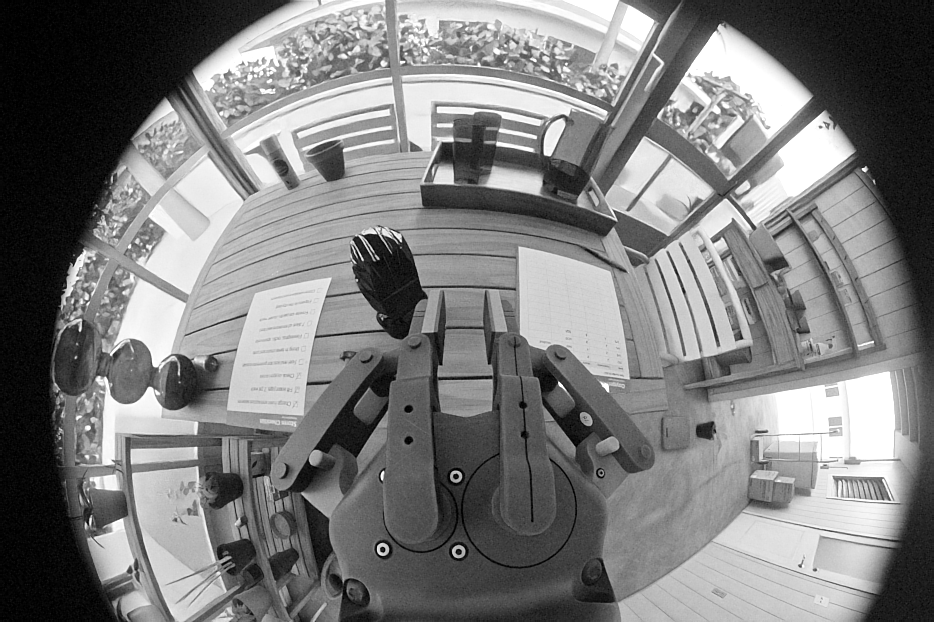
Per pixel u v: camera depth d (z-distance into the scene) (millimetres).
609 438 57
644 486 1084
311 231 275
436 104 316
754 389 876
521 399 56
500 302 89
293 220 272
